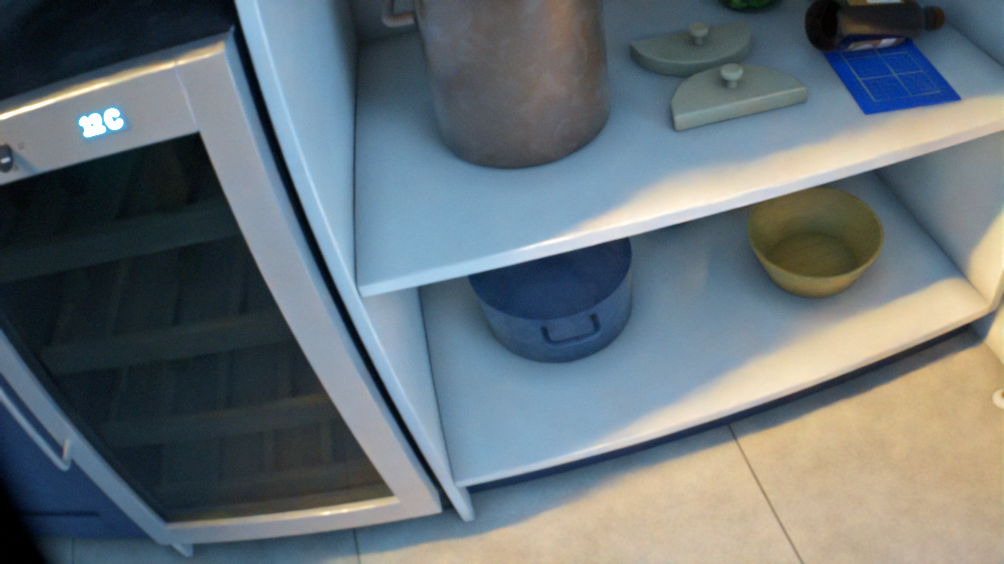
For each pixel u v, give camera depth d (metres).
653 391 0.995
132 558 0.687
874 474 1.004
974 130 0.887
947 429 1.066
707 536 0.918
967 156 1.128
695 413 0.967
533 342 0.993
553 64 0.754
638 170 0.809
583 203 0.762
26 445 0.510
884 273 1.194
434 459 0.806
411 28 1.061
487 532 0.892
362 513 0.759
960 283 1.172
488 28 0.705
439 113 0.797
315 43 0.696
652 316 1.111
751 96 0.892
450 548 0.861
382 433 0.700
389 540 0.853
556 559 0.870
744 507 0.959
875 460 1.025
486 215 0.740
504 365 1.015
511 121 0.765
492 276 1.007
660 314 1.115
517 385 0.987
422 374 0.901
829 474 1.006
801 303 1.140
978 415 1.085
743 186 0.792
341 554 0.816
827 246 1.237
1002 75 0.987
